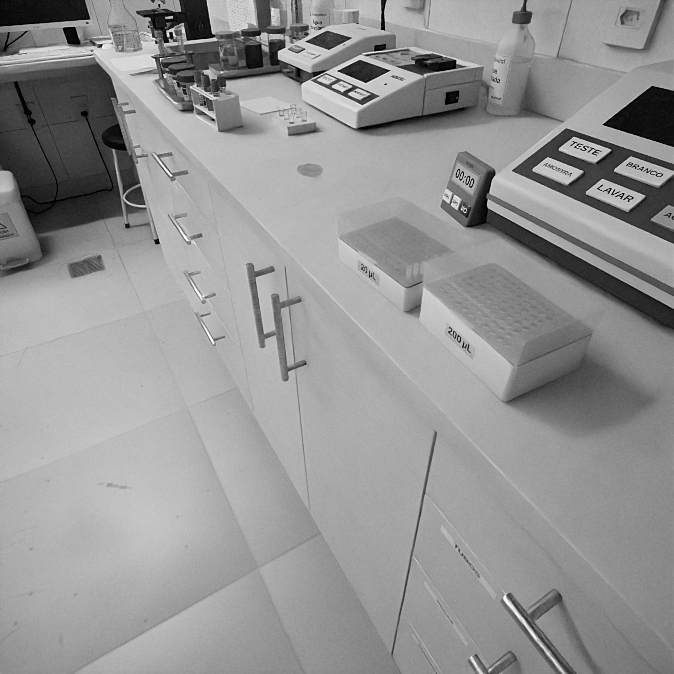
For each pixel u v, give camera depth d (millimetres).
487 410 386
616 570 290
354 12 1278
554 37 914
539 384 400
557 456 352
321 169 770
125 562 1185
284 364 740
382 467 630
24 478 1369
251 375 1220
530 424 375
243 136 894
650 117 523
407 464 556
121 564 1182
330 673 1005
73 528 1254
